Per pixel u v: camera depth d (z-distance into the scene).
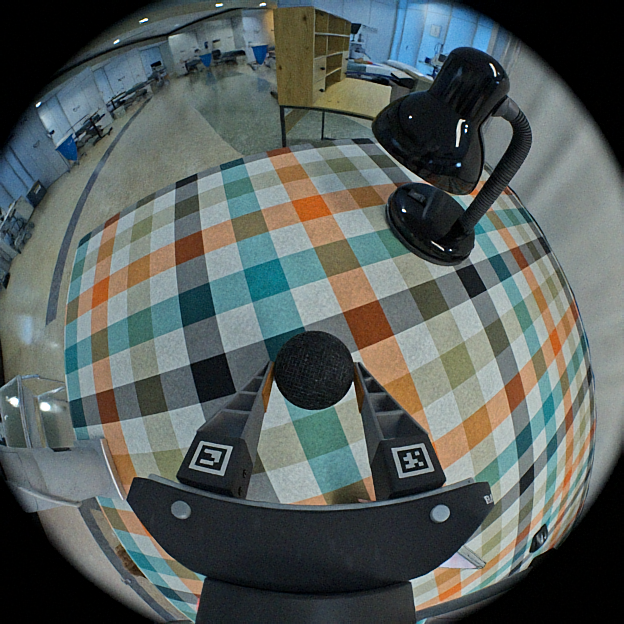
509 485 0.196
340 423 0.259
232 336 0.295
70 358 0.271
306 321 0.303
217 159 1.751
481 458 0.227
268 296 0.314
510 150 0.148
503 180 0.186
